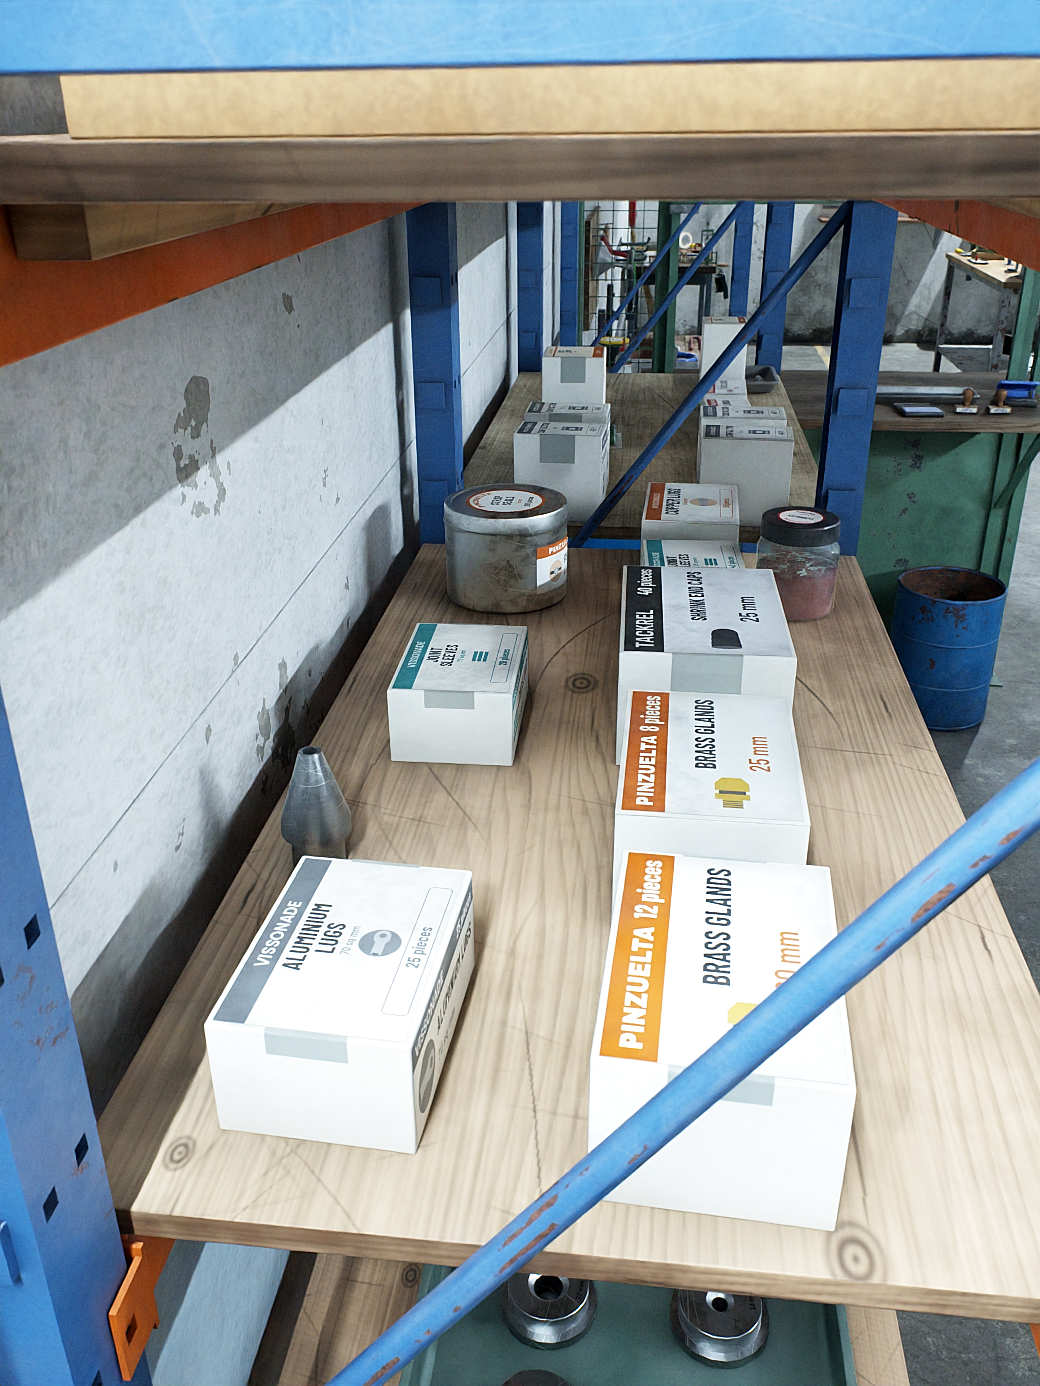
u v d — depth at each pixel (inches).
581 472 50.64
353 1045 19.49
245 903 26.90
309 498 36.11
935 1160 20.11
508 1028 23.13
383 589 46.79
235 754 30.48
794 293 389.19
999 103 11.79
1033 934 111.62
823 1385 32.83
